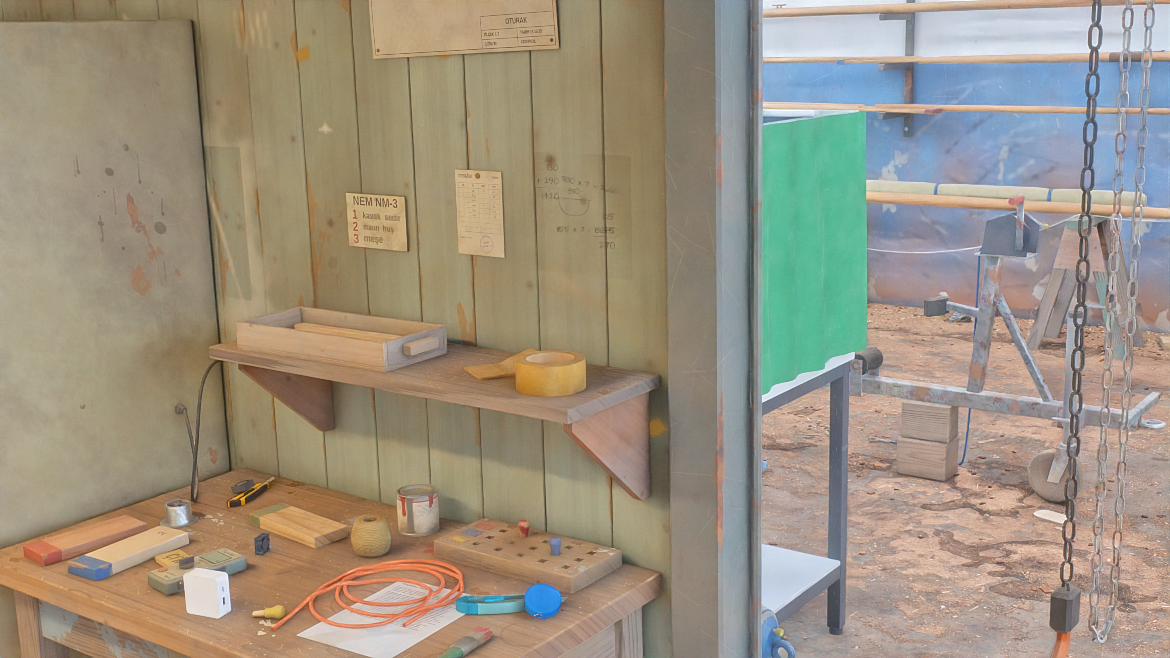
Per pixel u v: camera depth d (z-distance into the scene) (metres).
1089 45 2.078
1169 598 4.167
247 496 2.679
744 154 2.098
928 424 5.266
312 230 2.641
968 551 4.575
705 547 2.190
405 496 2.464
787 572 3.846
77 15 2.955
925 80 8.121
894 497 5.110
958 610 4.121
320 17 2.520
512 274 2.363
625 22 2.129
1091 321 7.809
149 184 2.687
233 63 2.685
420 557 2.376
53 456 2.580
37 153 2.487
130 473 2.723
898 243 8.417
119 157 2.626
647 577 2.264
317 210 2.623
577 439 2.093
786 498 5.130
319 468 2.761
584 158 2.225
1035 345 7.319
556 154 2.257
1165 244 7.491
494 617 2.125
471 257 2.413
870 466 5.466
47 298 2.534
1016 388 6.565
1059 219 7.807
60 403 2.580
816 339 3.543
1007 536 4.698
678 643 2.259
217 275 2.838
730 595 2.213
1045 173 7.804
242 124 2.703
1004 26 7.786
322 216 2.617
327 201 2.601
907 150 8.270
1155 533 4.690
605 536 2.350
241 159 2.724
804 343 3.526
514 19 2.248
